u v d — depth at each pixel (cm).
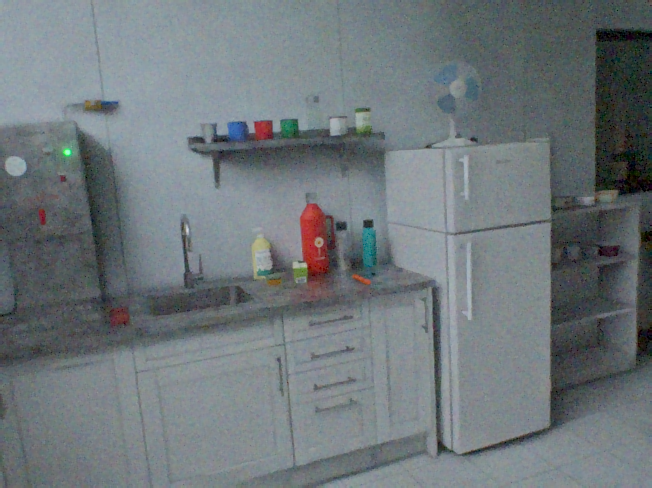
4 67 232.9
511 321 264.3
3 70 232.9
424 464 265.6
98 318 224.9
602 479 243.6
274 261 287.4
